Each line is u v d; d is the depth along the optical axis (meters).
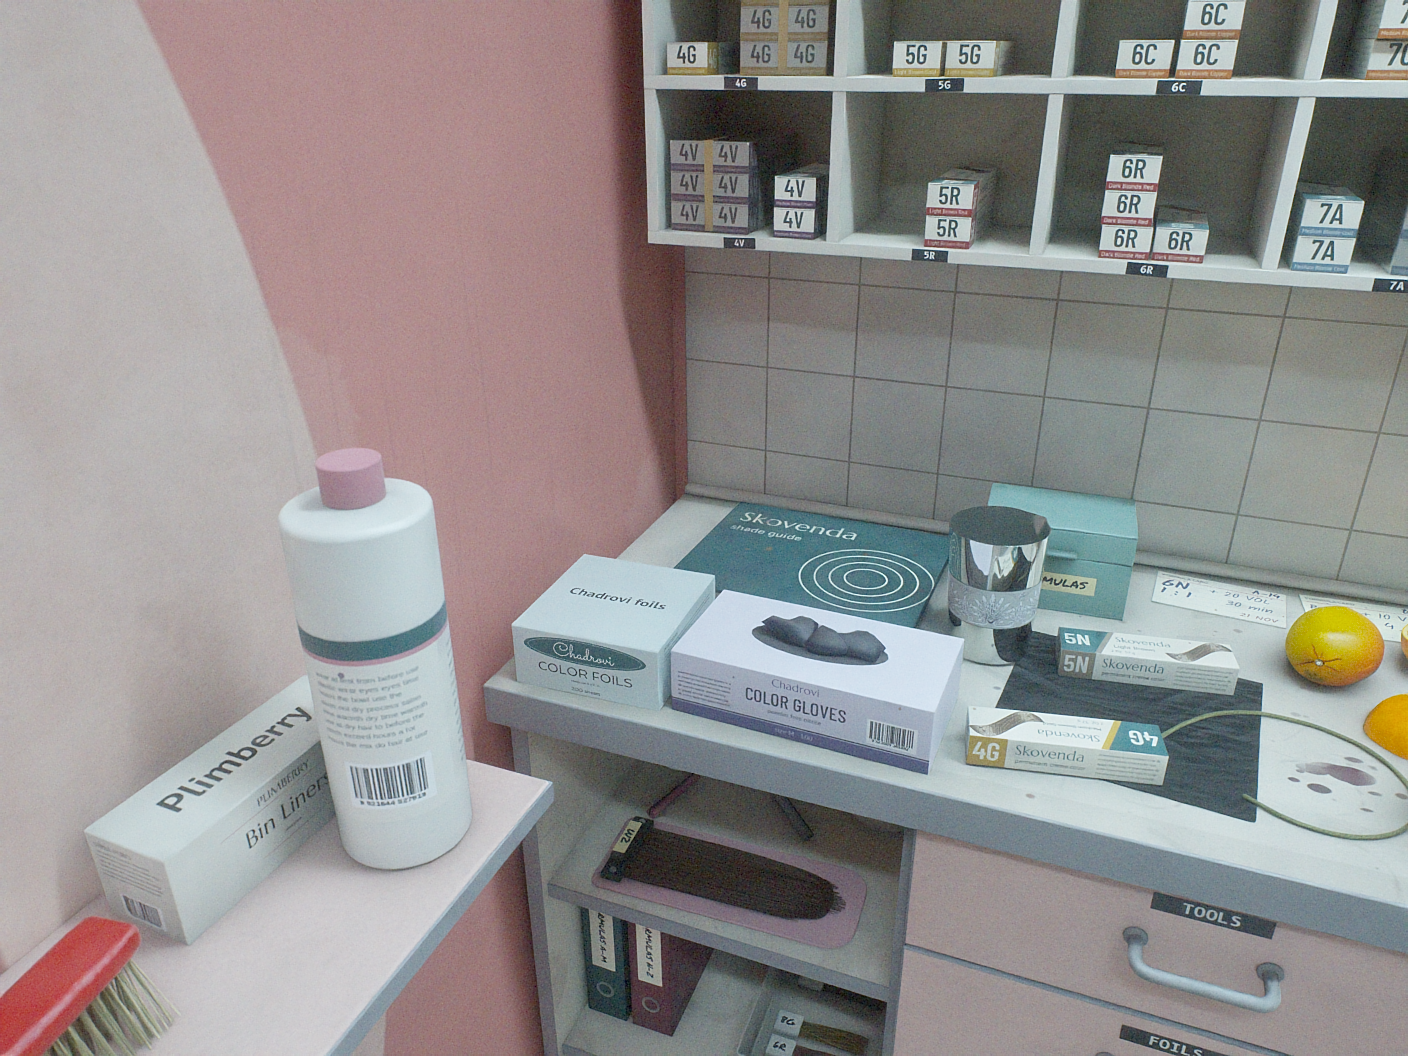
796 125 1.130
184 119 0.589
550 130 0.952
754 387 1.270
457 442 0.891
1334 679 0.920
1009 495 1.110
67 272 0.537
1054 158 0.896
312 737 0.650
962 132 1.070
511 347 0.947
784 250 1.017
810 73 0.952
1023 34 1.015
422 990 0.976
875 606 1.027
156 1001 0.528
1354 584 1.099
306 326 0.703
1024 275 1.101
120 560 0.594
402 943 0.579
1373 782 0.824
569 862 1.136
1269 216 0.873
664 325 1.263
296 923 0.593
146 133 0.568
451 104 0.812
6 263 0.507
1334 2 0.783
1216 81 0.830
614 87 1.053
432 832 0.627
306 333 0.704
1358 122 0.943
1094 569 1.042
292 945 0.578
